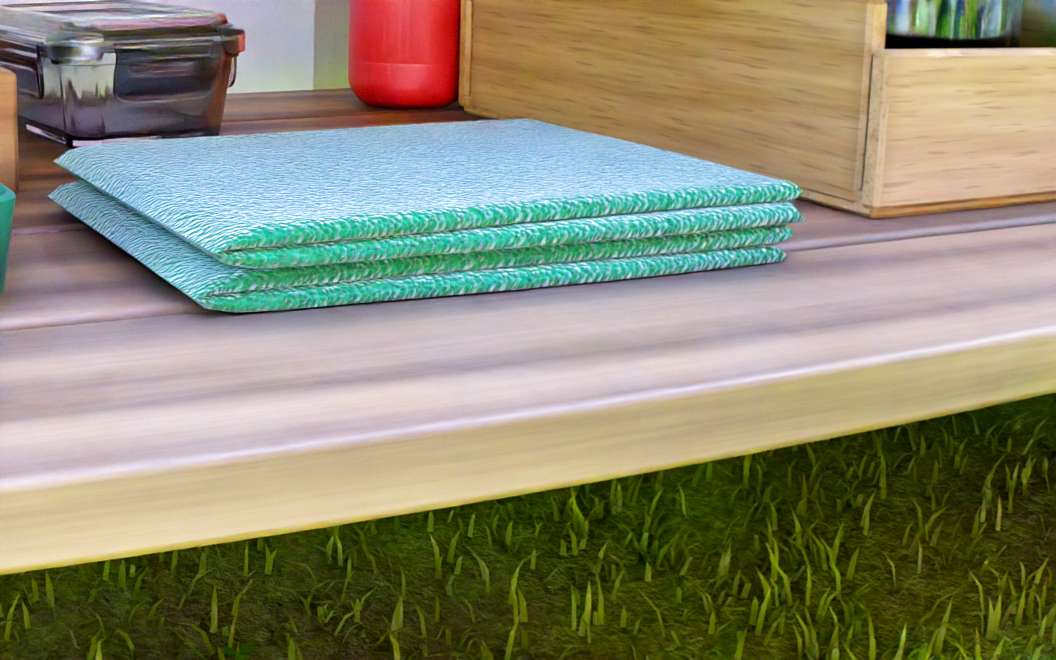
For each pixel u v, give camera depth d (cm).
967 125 54.2
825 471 96.7
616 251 45.0
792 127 57.7
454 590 81.7
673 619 76.9
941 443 100.8
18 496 30.3
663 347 38.4
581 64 71.5
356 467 32.6
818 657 70.3
